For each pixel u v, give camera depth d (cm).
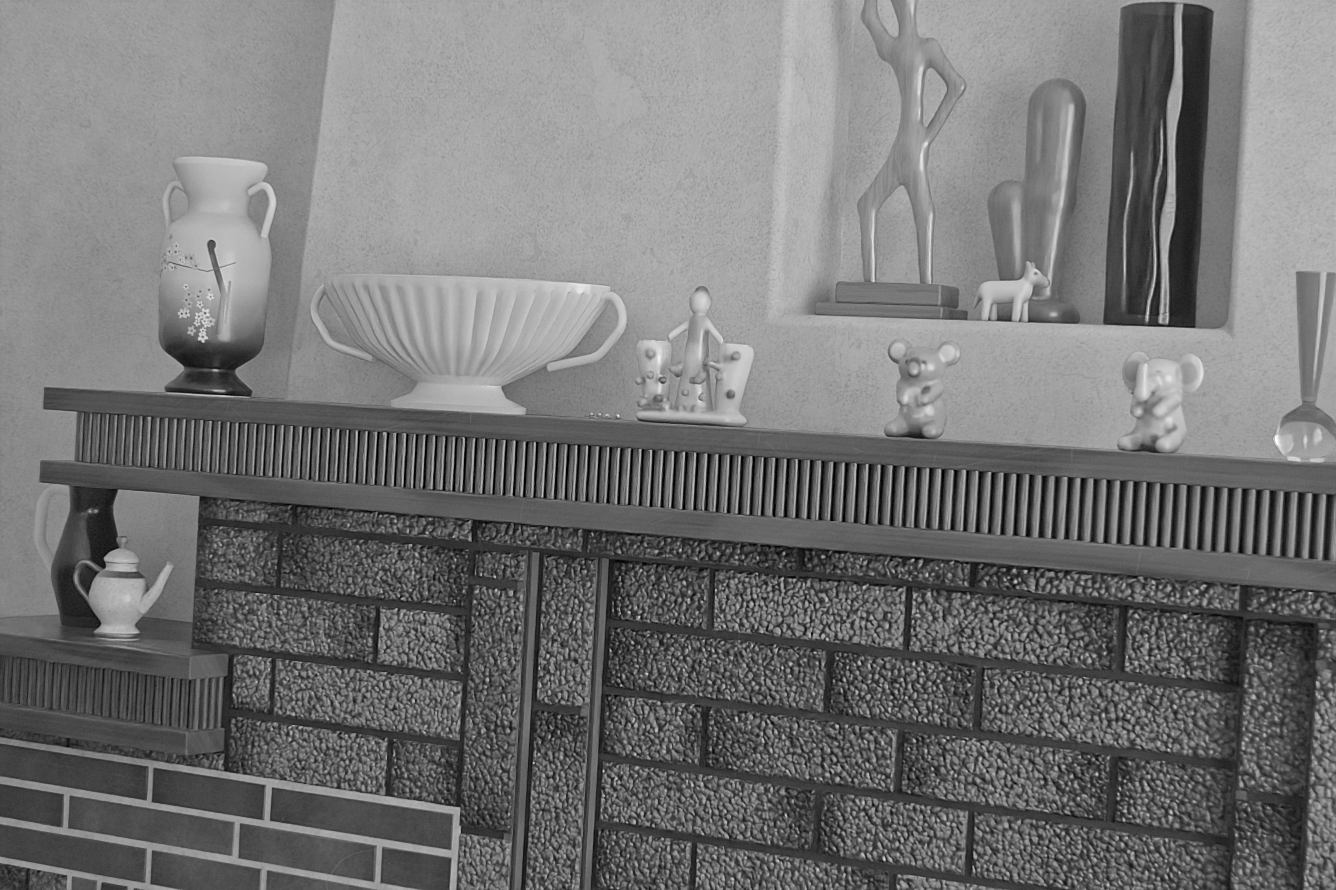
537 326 253.5
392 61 278.8
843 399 251.4
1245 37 232.5
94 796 281.4
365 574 263.5
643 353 247.5
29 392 317.8
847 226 266.0
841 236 266.2
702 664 248.4
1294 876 217.6
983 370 244.2
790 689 243.7
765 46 256.2
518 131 270.6
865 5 257.4
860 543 229.2
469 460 252.6
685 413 245.2
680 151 260.9
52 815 284.2
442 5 275.6
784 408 254.6
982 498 225.7
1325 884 214.3
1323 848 214.4
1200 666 224.0
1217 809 223.0
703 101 259.6
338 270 282.0
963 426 245.1
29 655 278.1
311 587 266.9
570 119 267.4
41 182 317.3
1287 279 229.8
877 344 249.7
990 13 258.4
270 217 277.5
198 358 277.1
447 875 258.0
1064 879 230.0
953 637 235.6
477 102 273.2
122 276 310.6
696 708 248.8
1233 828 220.4
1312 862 214.8
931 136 254.2
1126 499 219.1
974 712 234.9
